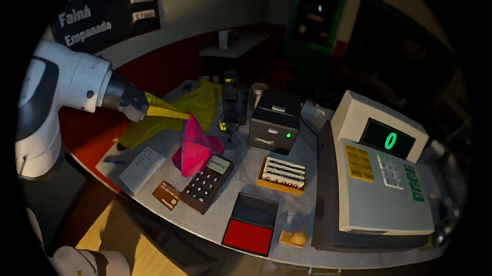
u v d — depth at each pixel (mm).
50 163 90
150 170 388
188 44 735
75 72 97
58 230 615
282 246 284
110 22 265
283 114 410
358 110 304
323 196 318
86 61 109
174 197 350
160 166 411
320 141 463
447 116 1502
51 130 76
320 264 247
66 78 89
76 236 715
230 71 486
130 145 424
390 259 213
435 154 407
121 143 421
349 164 279
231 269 871
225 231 293
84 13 163
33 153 53
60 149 113
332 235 212
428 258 157
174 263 336
